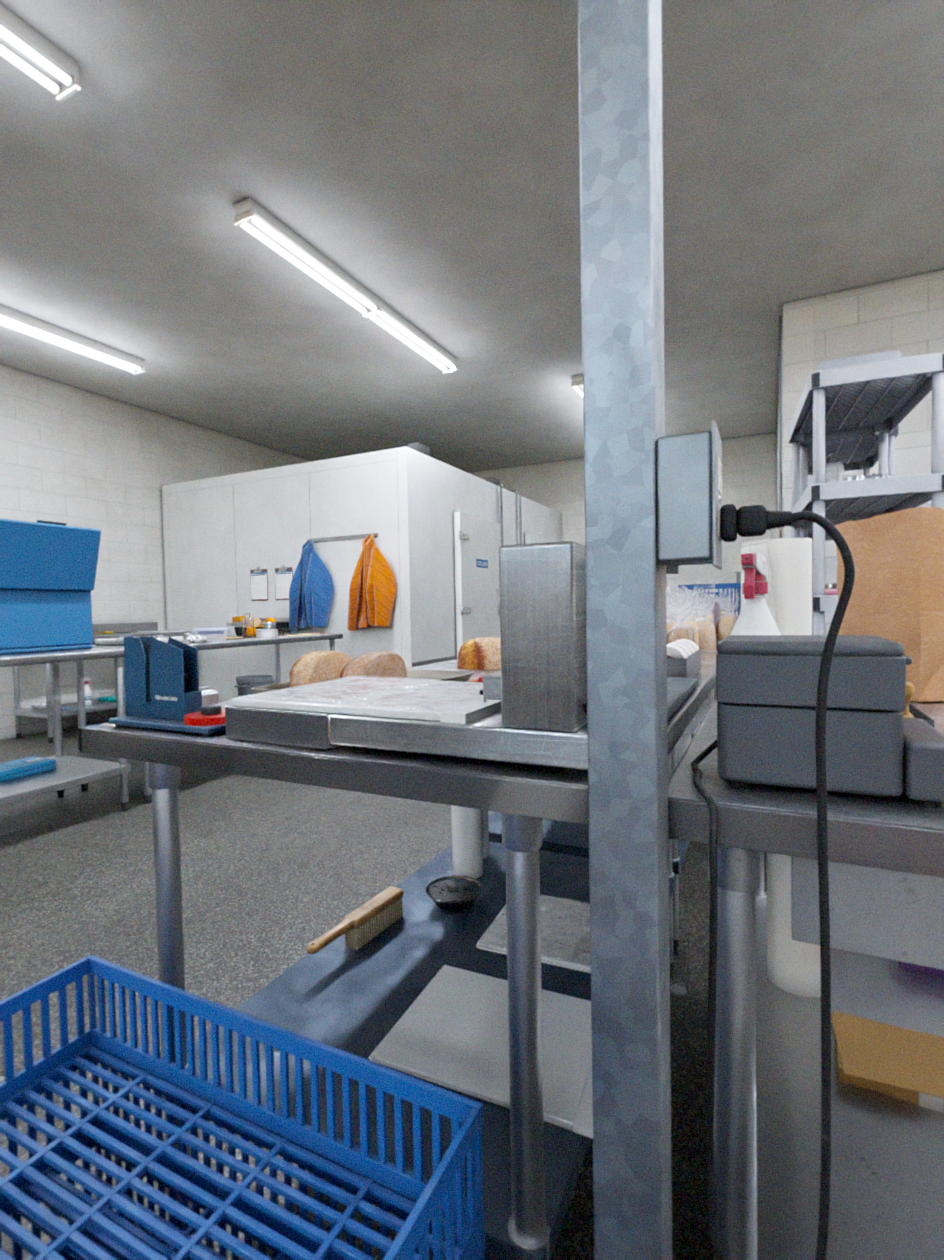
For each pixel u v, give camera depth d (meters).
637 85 0.493
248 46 2.388
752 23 2.334
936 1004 1.159
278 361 5.396
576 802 0.643
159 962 1.016
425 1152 0.865
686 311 4.621
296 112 2.709
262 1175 0.698
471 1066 1.009
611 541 0.517
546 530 8.659
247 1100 0.779
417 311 4.540
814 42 2.419
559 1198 0.794
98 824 3.121
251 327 4.743
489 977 1.251
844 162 3.084
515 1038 0.730
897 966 1.282
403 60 2.462
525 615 0.682
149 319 4.582
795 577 1.001
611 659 0.521
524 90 2.617
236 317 4.578
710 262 3.964
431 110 2.712
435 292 4.272
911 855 0.510
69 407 5.857
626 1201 0.533
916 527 1.099
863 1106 0.929
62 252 3.717
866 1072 0.964
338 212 3.394
